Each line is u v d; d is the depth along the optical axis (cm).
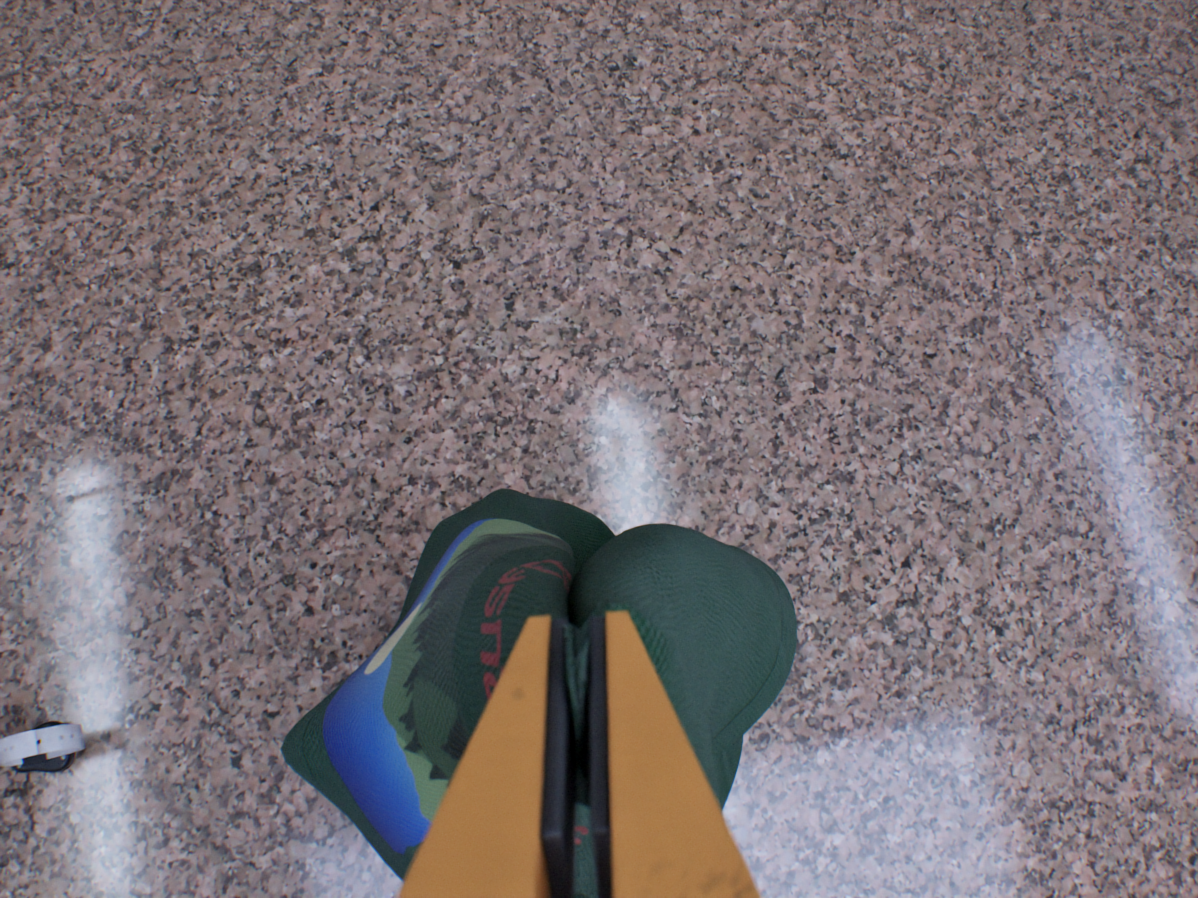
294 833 50.6
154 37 66.6
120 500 55.6
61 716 51.4
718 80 68.7
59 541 54.5
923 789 53.9
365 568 55.6
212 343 59.3
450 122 65.8
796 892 51.6
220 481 56.5
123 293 59.9
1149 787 54.7
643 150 66.2
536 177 64.8
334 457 57.5
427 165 64.5
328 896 49.7
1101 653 57.2
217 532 55.5
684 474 58.9
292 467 57.1
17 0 67.1
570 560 22.0
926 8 72.8
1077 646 57.2
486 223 63.4
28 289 59.5
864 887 51.9
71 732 50.8
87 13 67.0
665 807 8.5
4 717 51.0
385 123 65.4
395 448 58.0
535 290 62.1
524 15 69.3
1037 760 54.8
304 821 50.8
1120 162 69.6
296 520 56.1
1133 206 68.3
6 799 49.6
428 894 7.8
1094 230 67.2
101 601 53.6
